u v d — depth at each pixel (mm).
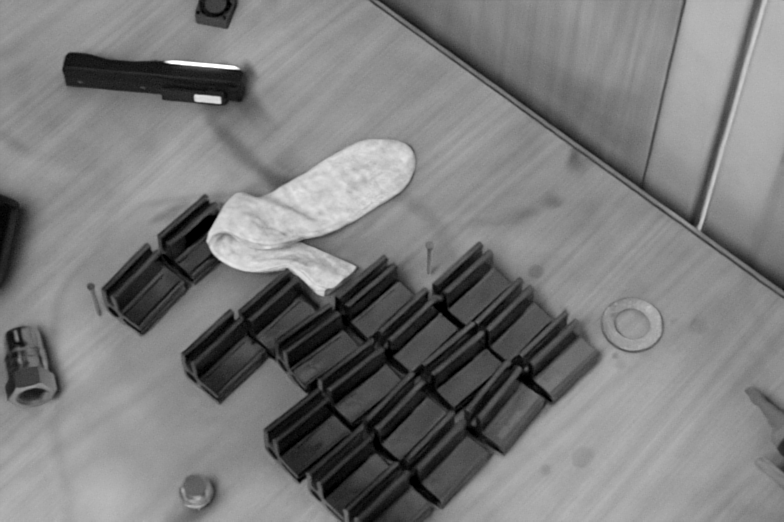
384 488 1458
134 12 1739
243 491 1482
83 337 1557
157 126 1670
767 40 1431
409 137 1662
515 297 1548
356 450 1455
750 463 1492
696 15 1475
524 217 1617
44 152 1656
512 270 1589
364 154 1642
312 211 1610
